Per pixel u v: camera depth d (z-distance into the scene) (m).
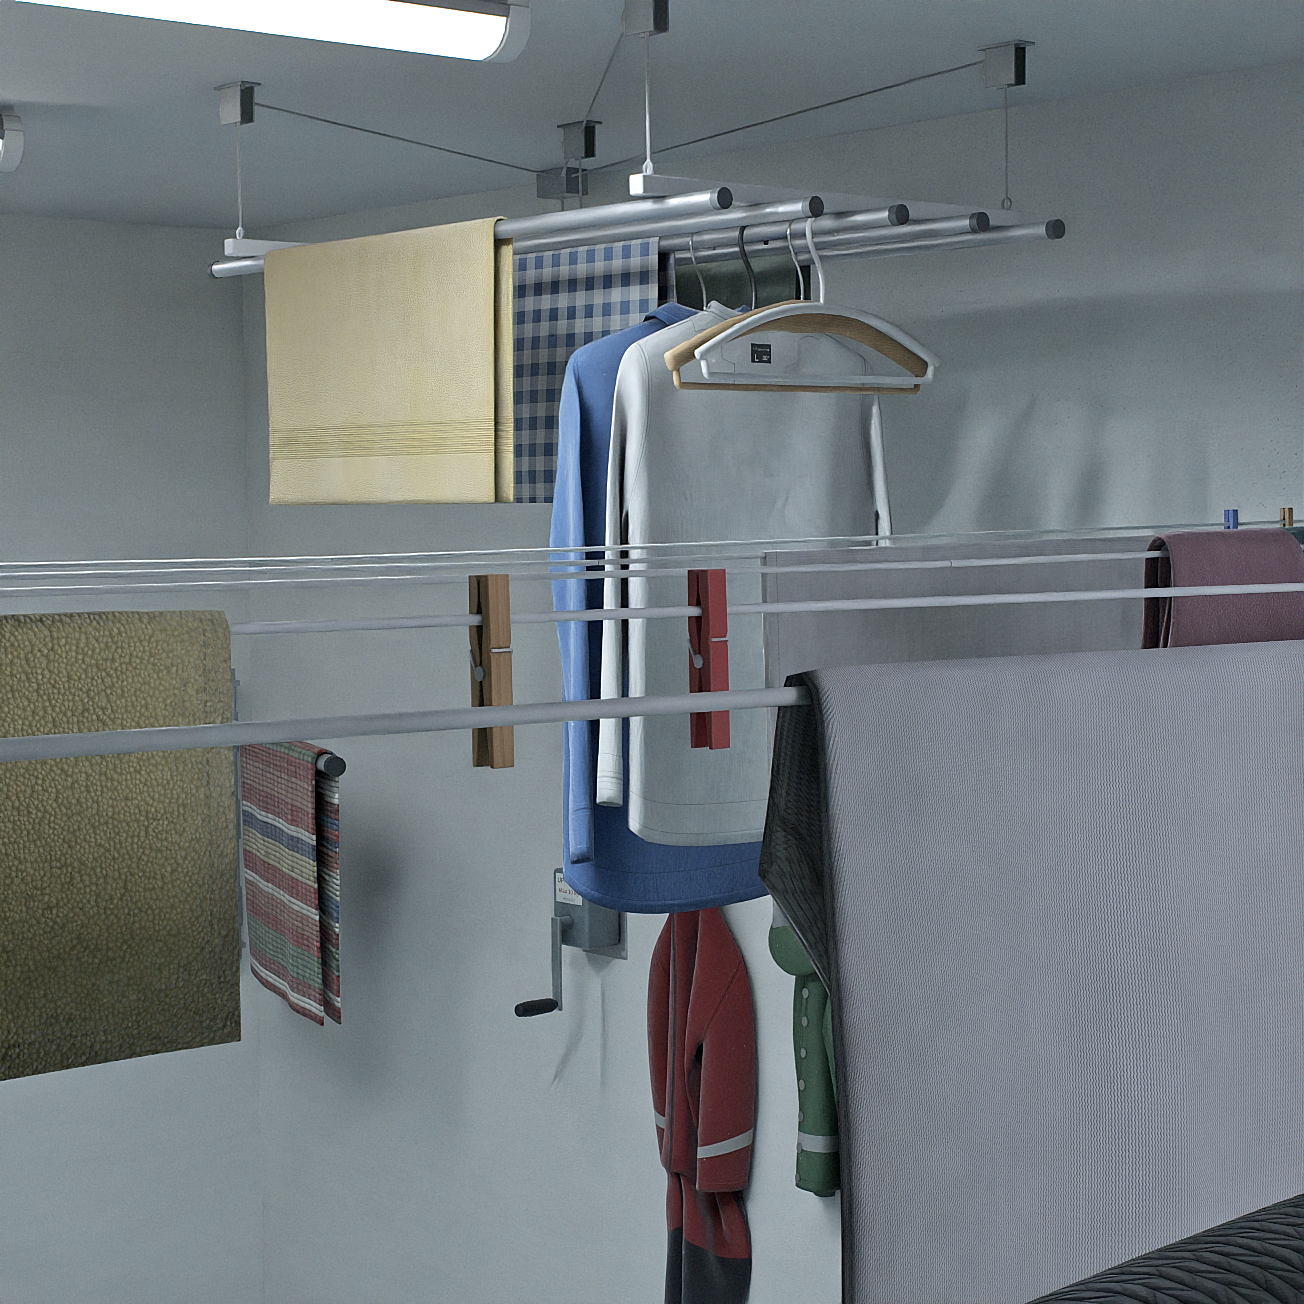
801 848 0.588
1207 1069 0.650
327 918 4.596
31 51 3.188
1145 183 3.567
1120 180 3.599
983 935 0.596
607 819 3.156
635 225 3.093
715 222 2.986
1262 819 0.674
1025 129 3.724
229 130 3.884
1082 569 2.266
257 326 5.279
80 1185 5.143
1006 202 3.236
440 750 4.874
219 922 0.869
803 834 0.588
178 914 0.858
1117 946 0.631
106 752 0.457
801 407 3.205
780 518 3.193
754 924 4.240
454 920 4.867
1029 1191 0.610
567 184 4.360
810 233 3.050
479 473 3.108
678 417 3.071
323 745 5.172
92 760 0.837
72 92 3.509
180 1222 5.299
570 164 4.328
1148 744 0.641
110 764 0.842
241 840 5.363
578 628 3.070
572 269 3.395
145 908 0.850
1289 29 3.146
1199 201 3.500
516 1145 4.756
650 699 0.542
